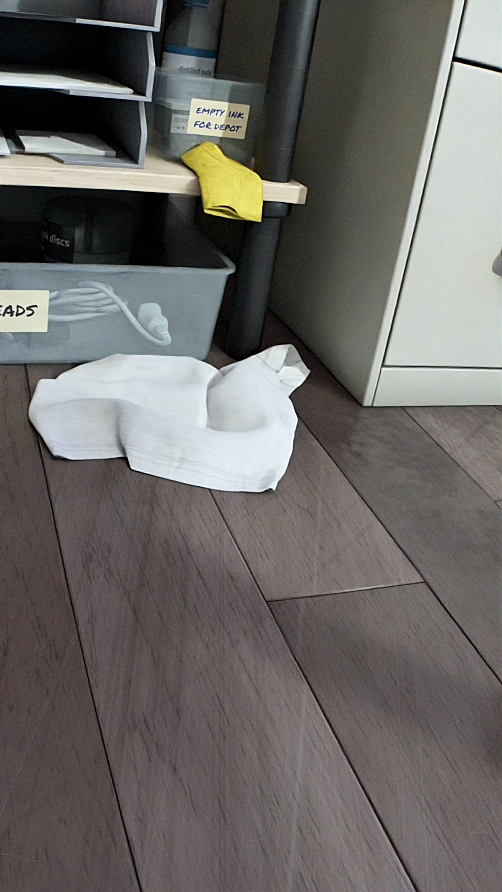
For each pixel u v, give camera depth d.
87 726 0.398
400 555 0.580
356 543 0.586
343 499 0.637
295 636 0.487
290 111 0.723
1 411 0.676
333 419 0.764
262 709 0.429
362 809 0.378
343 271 0.824
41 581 0.492
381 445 0.732
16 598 0.474
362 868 0.347
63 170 0.673
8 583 0.485
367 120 0.757
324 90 0.842
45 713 0.400
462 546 0.603
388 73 0.712
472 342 0.804
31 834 0.336
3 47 0.887
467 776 0.405
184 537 0.559
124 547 0.538
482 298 0.779
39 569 0.502
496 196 0.720
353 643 0.488
